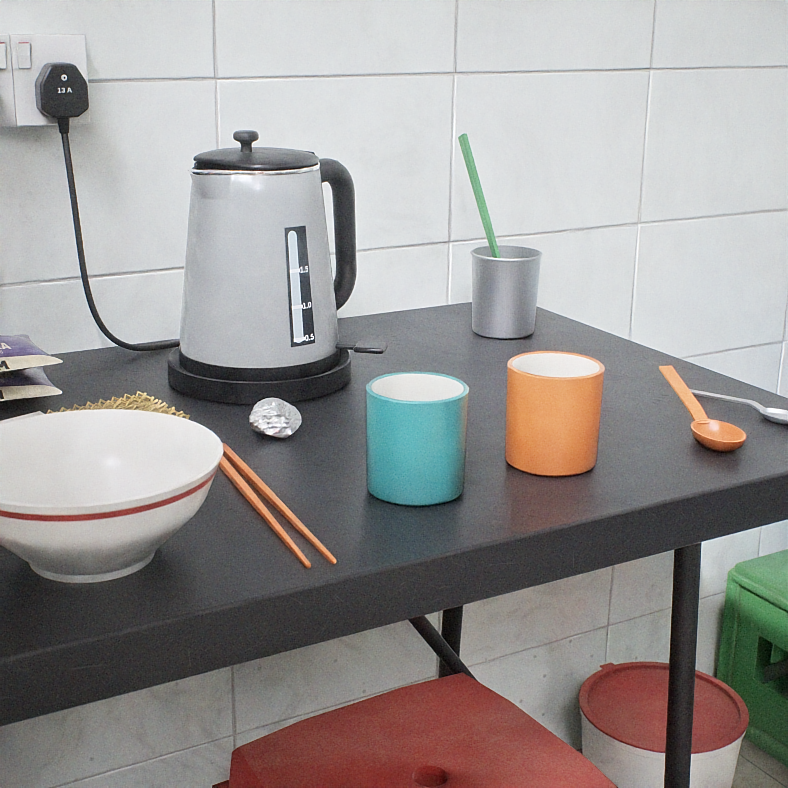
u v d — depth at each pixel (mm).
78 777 1492
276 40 1363
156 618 766
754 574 1905
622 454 1051
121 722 1501
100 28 1265
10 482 869
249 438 1074
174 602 786
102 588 803
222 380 1156
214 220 1137
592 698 1766
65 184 1291
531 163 1577
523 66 1531
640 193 1682
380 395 922
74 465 900
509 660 1795
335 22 1392
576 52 1565
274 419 1063
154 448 902
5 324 1299
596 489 976
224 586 808
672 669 1181
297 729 1167
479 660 1766
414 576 853
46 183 1281
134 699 1502
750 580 1910
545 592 1795
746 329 1853
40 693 736
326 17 1385
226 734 1584
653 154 1672
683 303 1774
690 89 1674
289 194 1137
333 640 1627
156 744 1535
